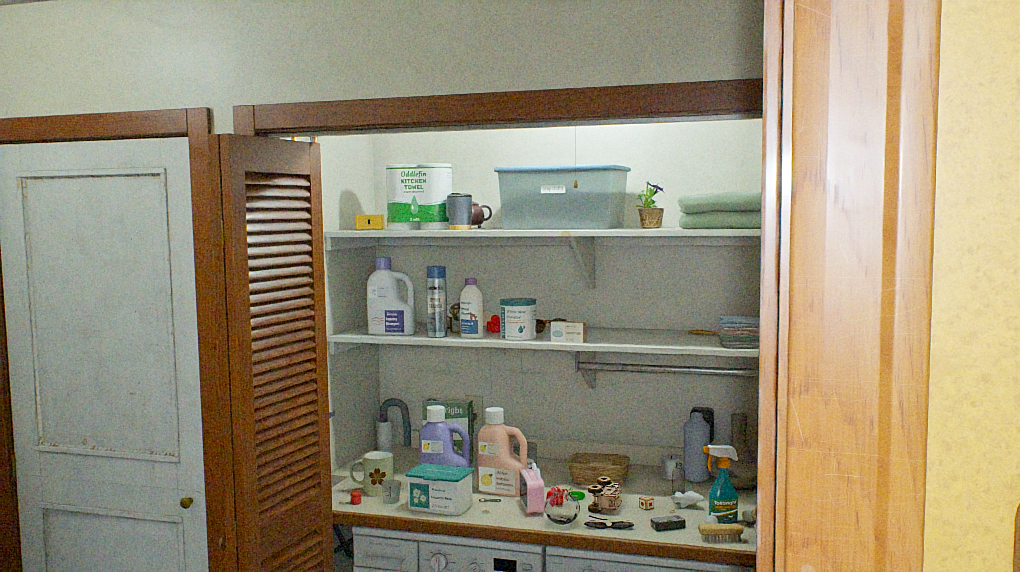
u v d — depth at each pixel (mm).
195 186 2437
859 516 463
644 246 3007
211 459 2507
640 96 2063
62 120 2546
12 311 2691
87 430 2652
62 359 2654
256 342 2192
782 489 487
